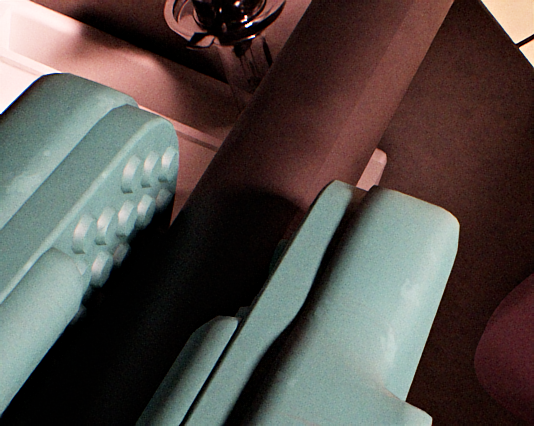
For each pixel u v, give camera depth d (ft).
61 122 0.323
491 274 1.733
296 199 0.378
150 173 0.344
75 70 1.656
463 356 1.860
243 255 0.359
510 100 1.530
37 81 0.340
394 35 0.432
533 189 1.611
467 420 1.955
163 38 1.626
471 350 1.847
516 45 0.623
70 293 0.292
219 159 0.388
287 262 0.307
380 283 0.307
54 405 0.335
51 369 0.322
